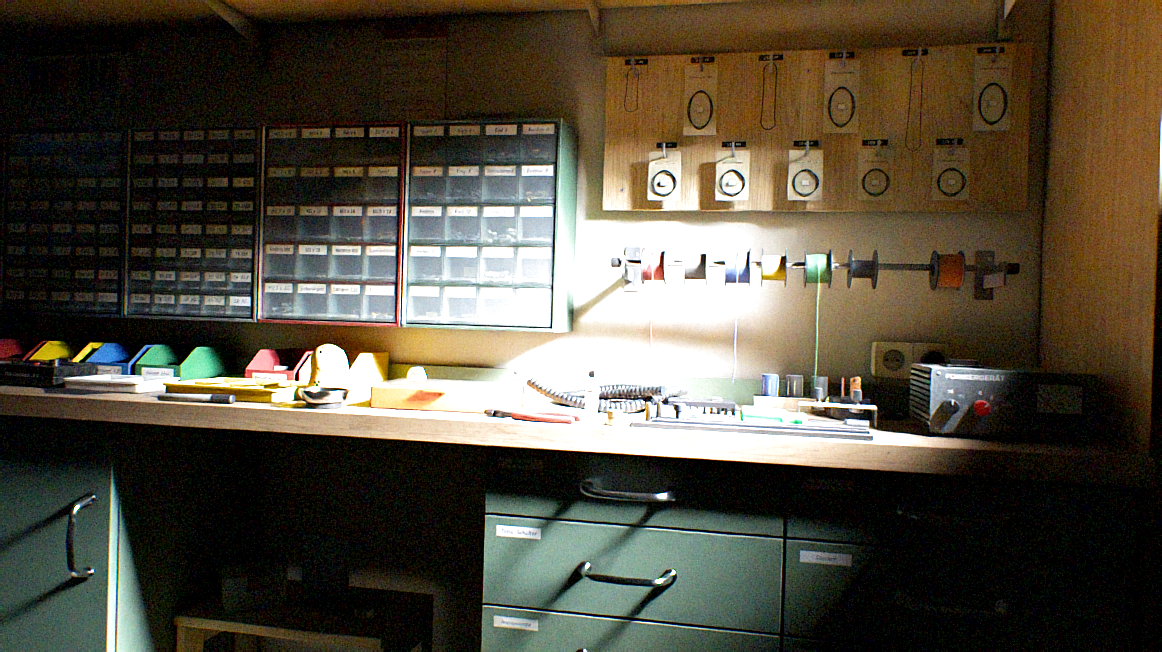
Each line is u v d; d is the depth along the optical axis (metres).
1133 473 1.032
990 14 1.478
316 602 1.555
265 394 1.337
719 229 1.577
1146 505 1.055
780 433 1.136
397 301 1.551
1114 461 1.036
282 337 1.765
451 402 1.293
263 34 1.758
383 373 1.670
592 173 1.627
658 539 1.177
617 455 1.190
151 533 1.454
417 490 1.704
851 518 1.124
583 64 1.630
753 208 1.542
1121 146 1.160
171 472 1.499
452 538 1.689
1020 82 1.448
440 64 1.687
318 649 1.750
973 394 1.165
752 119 1.542
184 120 1.811
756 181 1.541
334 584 1.540
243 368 1.764
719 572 1.160
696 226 1.586
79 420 1.373
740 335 1.570
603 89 1.622
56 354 1.736
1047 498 1.074
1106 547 1.060
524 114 1.654
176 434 1.509
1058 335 1.375
